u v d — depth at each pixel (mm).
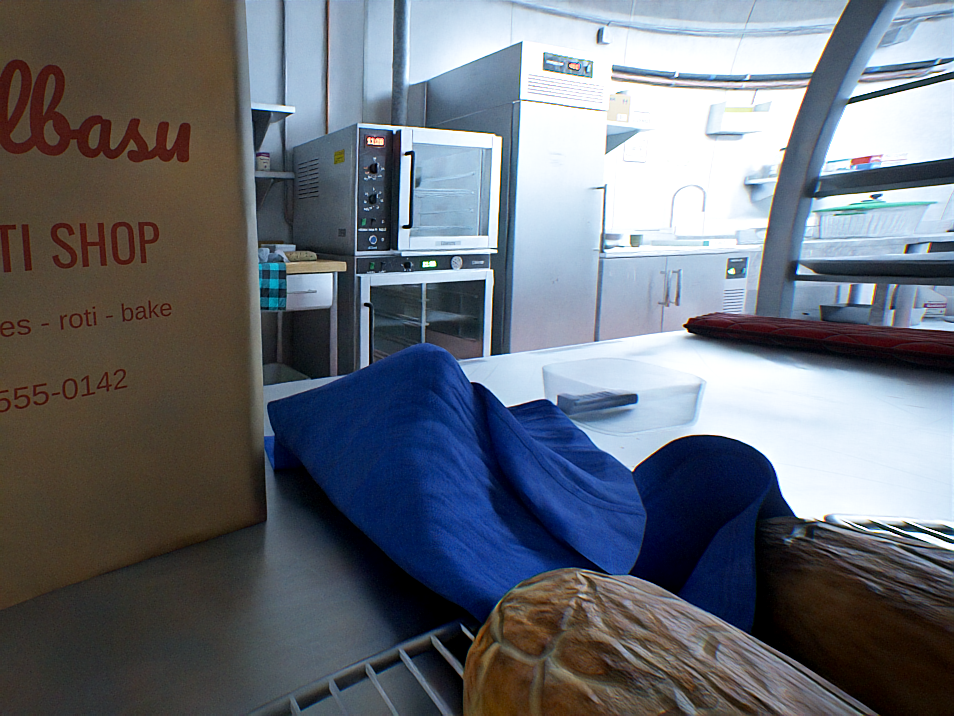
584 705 105
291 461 337
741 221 4874
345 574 240
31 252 218
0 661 198
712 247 3459
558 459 294
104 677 187
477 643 128
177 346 256
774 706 109
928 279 871
